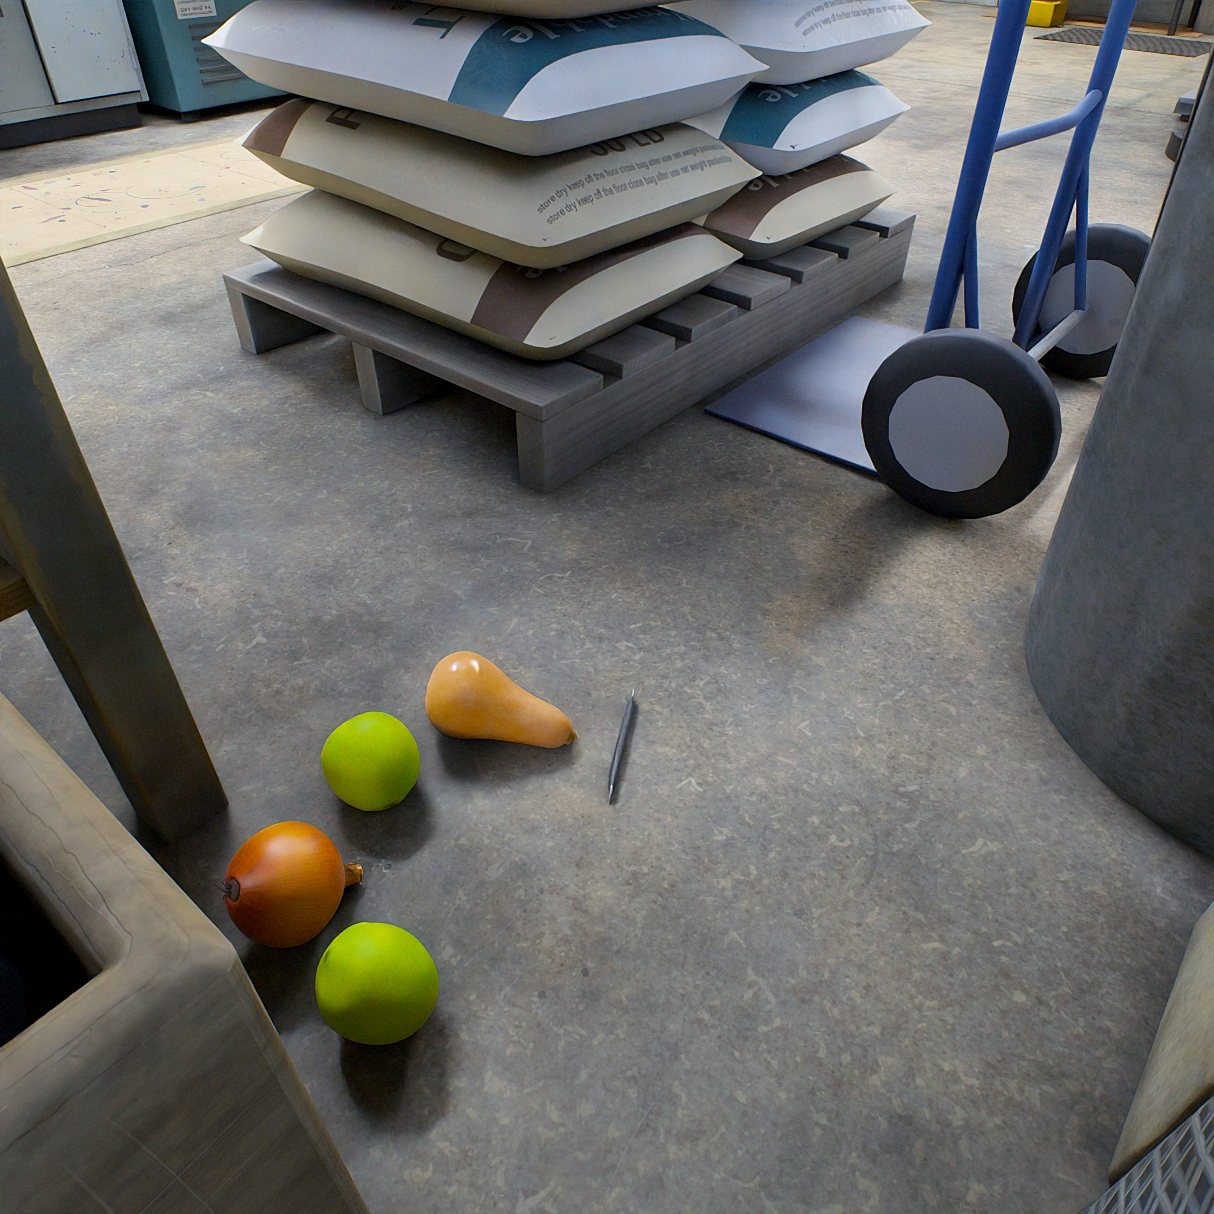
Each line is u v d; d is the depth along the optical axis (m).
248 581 0.859
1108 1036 0.529
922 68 3.182
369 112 0.977
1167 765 0.621
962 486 0.903
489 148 0.914
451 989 0.549
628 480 1.006
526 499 0.974
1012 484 0.869
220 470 1.015
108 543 0.495
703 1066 0.515
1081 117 0.907
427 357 1.001
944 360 0.852
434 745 0.701
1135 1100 0.490
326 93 0.963
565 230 0.865
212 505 0.960
